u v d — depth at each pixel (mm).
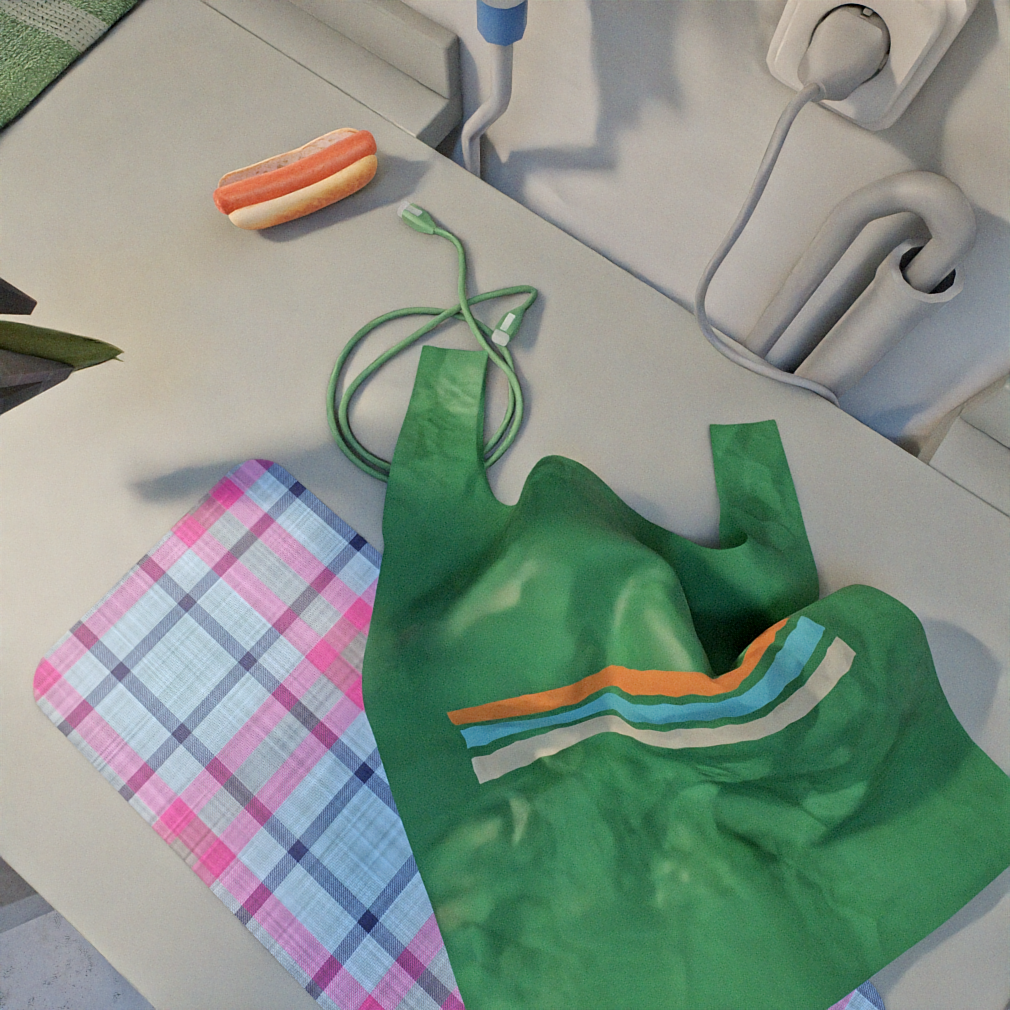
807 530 490
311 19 618
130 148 575
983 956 417
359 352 525
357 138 531
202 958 411
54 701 450
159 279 541
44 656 458
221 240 551
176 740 444
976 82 358
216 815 432
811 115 425
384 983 408
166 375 517
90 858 425
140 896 420
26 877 422
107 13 607
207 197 563
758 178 364
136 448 501
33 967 1183
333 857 426
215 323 530
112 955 411
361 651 461
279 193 533
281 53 607
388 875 424
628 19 451
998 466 506
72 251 547
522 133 598
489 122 531
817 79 348
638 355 527
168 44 607
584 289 543
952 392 527
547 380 520
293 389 515
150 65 600
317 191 533
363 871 424
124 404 510
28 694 452
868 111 380
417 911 418
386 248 551
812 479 501
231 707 450
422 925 416
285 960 410
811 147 442
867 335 467
